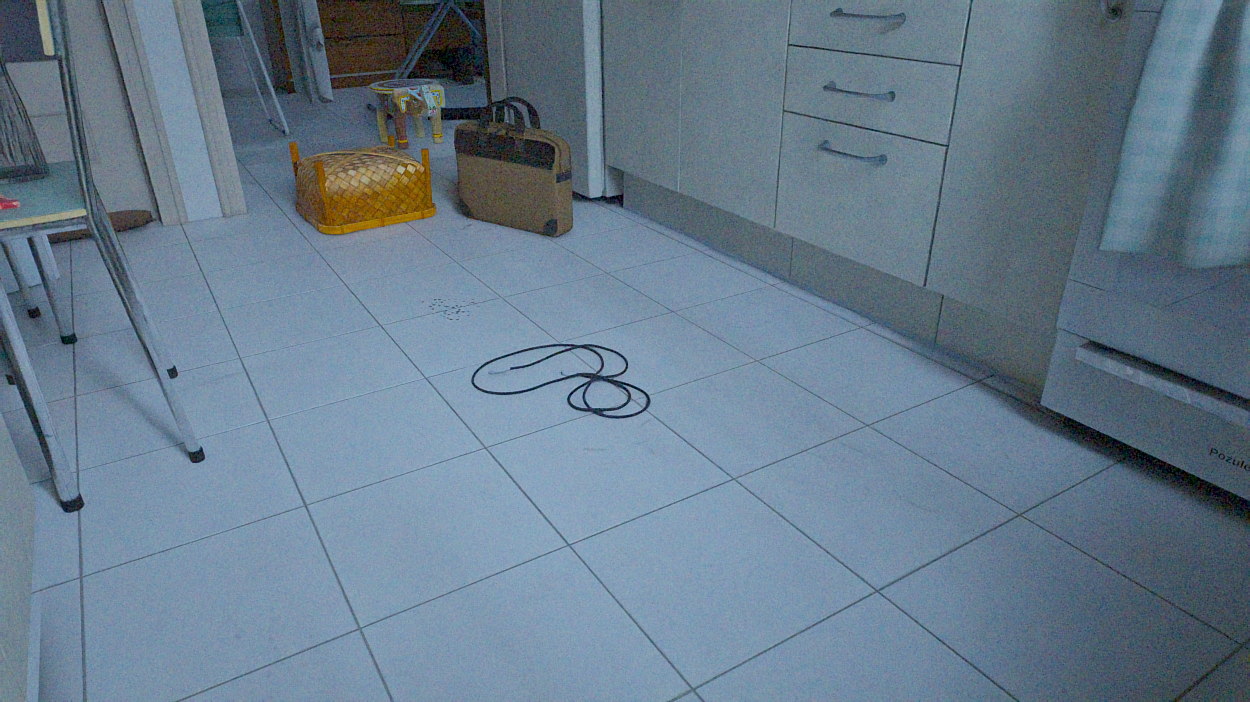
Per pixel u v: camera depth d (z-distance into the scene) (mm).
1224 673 963
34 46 2337
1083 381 1346
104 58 2417
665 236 2430
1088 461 1356
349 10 4923
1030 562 1139
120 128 2503
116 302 2032
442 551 1177
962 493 1283
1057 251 1385
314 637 1034
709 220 2315
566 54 2553
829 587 1101
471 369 1683
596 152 2600
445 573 1136
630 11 2285
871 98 1594
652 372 1660
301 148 3574
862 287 1876
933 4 1472
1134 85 1161
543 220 2417
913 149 1585
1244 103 985
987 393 1564
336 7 4873
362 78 5136
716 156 2113
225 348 1788
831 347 1751
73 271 2235
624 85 2402
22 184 1300
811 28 1732
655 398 1565
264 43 5136
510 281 2122
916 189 1602
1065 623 1037
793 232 1934
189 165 2573
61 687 969
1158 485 1295
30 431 1489
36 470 1376
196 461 1386
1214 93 1030
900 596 1084
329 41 4922
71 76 1110
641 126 2378
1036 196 1394
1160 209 1114
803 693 946
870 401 1543
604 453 1398
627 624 1046
